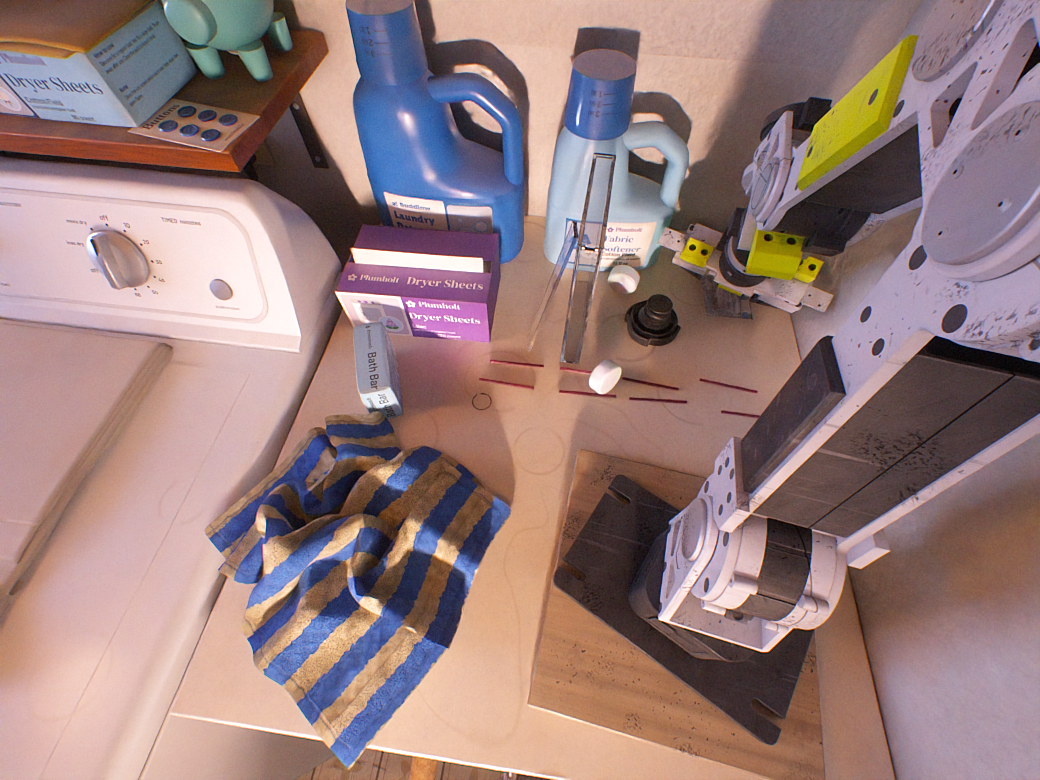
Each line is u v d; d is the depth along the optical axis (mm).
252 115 422
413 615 385
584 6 463
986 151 123
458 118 579
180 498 463
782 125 328
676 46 482
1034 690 269
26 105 406
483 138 598
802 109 382
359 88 471
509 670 389
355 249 518
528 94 543
